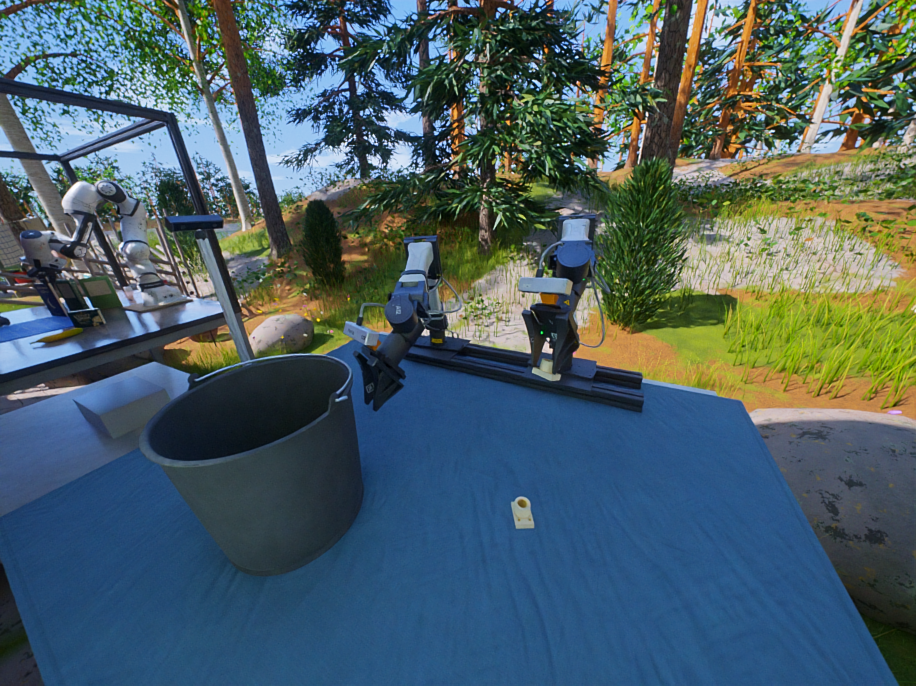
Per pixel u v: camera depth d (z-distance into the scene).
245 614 0.439
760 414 1.483
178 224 0.748
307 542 0.480
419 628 0.414
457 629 0.411
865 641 0.378
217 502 0.398
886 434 1.117
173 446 0.470
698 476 0.614
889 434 1.114
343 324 3.916
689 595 0.432
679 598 0.429
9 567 0.520
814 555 0.470
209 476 0.376
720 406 0.814
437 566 0.485
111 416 1.699
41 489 1.409
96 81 4.802
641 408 0.801
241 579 0.483
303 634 0.414
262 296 5.164
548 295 0.544
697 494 0.577
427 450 0.722
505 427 0.783
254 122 5.891
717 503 0.558
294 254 6.598
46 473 1.502
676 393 0.879
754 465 0.632
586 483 0.613
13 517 0.612
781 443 1.230
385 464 0.689
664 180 2.584
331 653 0.395
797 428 1.276
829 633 0.387
